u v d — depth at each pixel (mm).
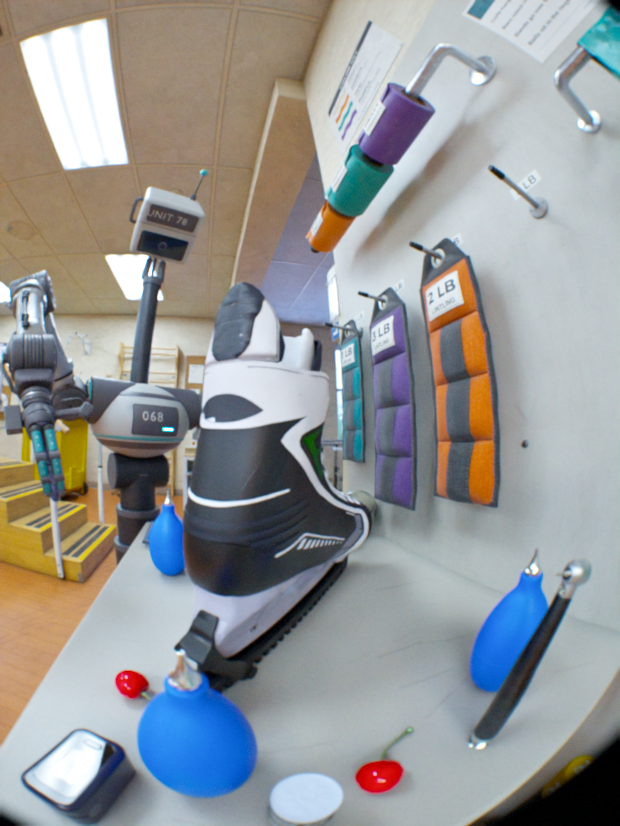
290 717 98
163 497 3857
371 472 538
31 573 1154
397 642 168
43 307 390
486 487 226
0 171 1320
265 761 59
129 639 174
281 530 161
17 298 346
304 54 876
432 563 316
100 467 2124
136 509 609
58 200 1848
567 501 153
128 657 148
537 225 189
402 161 415
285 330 4888
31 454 2016
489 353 244
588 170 102
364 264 598
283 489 167
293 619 210
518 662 51
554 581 133
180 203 709
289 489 171
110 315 4427
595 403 141
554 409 188
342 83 625
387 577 303
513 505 219
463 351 275
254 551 147
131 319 4477
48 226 2147
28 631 662
